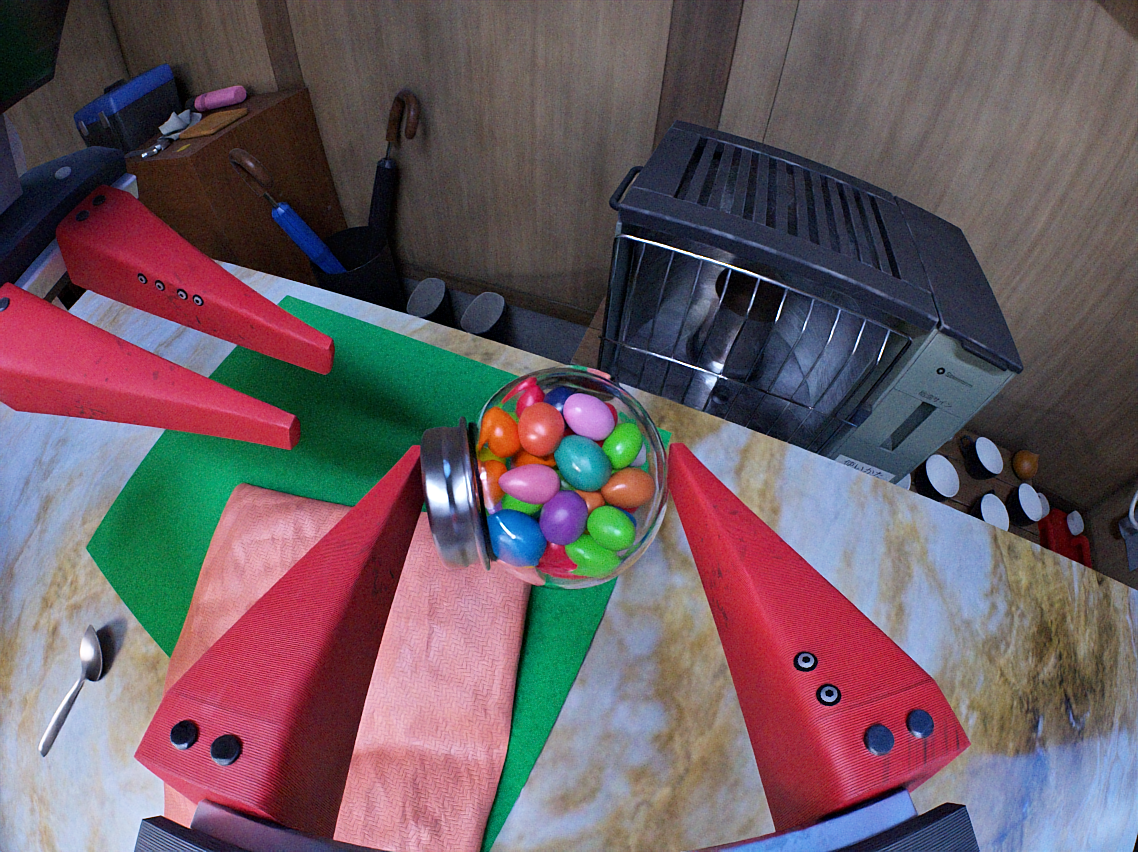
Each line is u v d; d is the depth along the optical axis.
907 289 0.374
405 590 0.276
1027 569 0.287
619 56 0.598
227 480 0.331
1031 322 0.582
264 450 0.350
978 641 0.257
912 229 0.455
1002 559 0.296
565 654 0.273
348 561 0.074
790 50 0.485
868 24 0.394
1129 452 0.573
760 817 0.206
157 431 0.358
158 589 0.271
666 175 0.462
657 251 0.618
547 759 0.235
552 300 1.118
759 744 0.056
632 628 0.285
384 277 1.068
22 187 0.058
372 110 0.826
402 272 1.233
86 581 0.263
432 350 0.415
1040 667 0.230
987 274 0.580
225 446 0.350
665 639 0.280
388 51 0.695
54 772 0.150
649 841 0.203
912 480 0.766
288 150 0.851
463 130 0.812
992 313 0.372
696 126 0.570
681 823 0.209
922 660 0.256
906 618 0.277
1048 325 0.560
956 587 0.287
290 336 0.098
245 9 0.634
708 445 0.366
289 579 0.068
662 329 0.748
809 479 0.349
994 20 0.272
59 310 0.063
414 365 0.404
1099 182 0.321
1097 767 0.143
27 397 0.060
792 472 0.352
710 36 0.515
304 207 0.982
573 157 0.788
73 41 0.545
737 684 0.068
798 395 0.678
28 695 0.182
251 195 0.812
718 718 0.248
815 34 0.447
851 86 0.484
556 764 0.233
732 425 0.378
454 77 0.716
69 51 0.555
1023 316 0.585
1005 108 0.362
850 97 0.498
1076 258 0.438
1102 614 0.240
